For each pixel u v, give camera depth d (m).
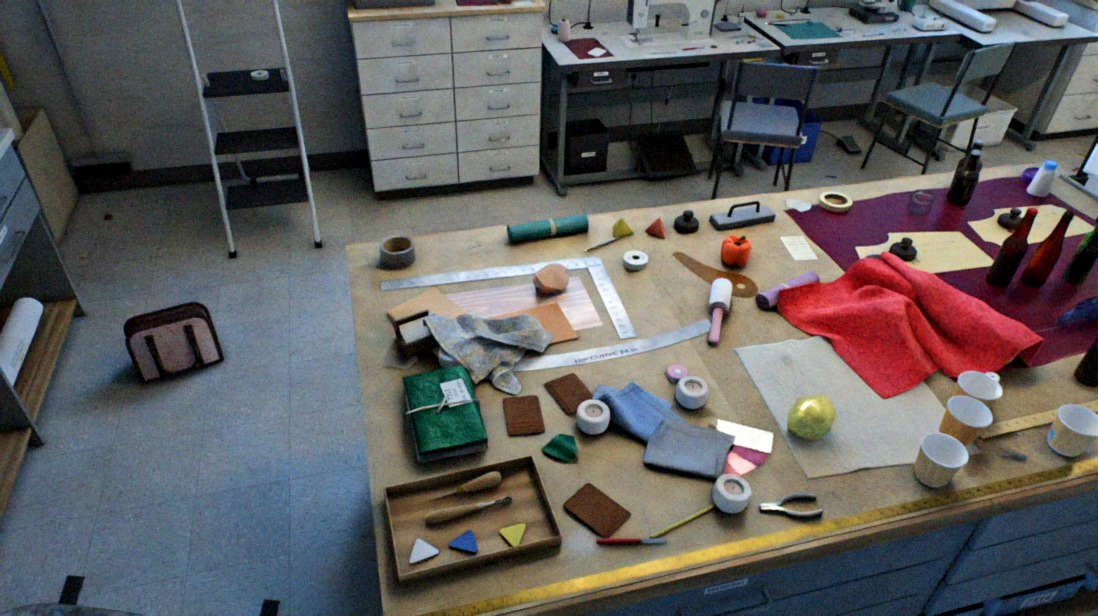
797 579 1.485
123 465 2.621
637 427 1.598
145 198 3.999
